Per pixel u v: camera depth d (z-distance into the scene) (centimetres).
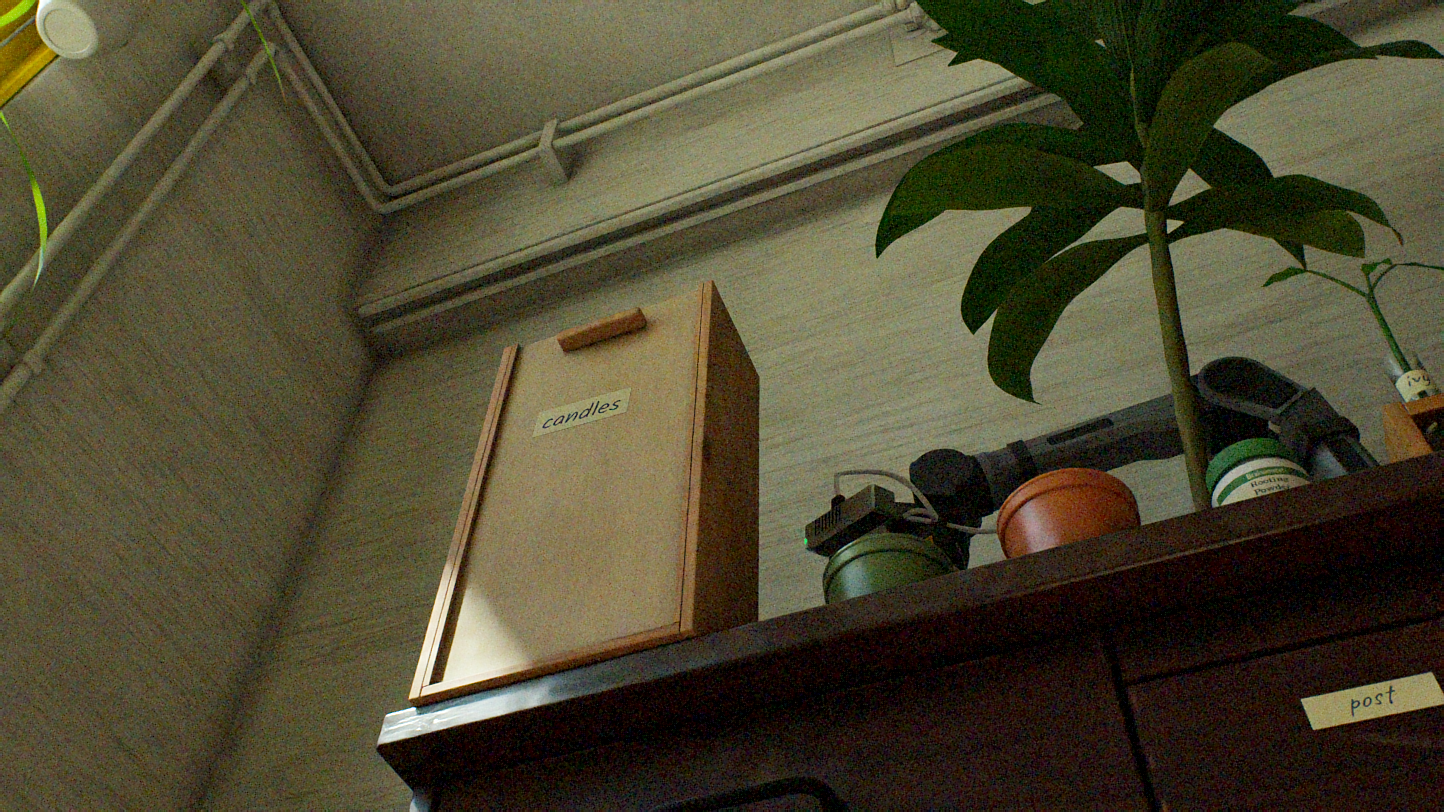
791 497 150.2
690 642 78.9
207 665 157.1
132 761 141.4
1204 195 121.2
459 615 89.7
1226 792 62.5
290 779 147.2
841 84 204.4
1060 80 119.5
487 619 88.2
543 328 205.1
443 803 82.3
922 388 156.1
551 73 224.8
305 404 193.5
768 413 164.4
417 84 227.0
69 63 164.8
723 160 200.2
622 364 106.5
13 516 135.6
